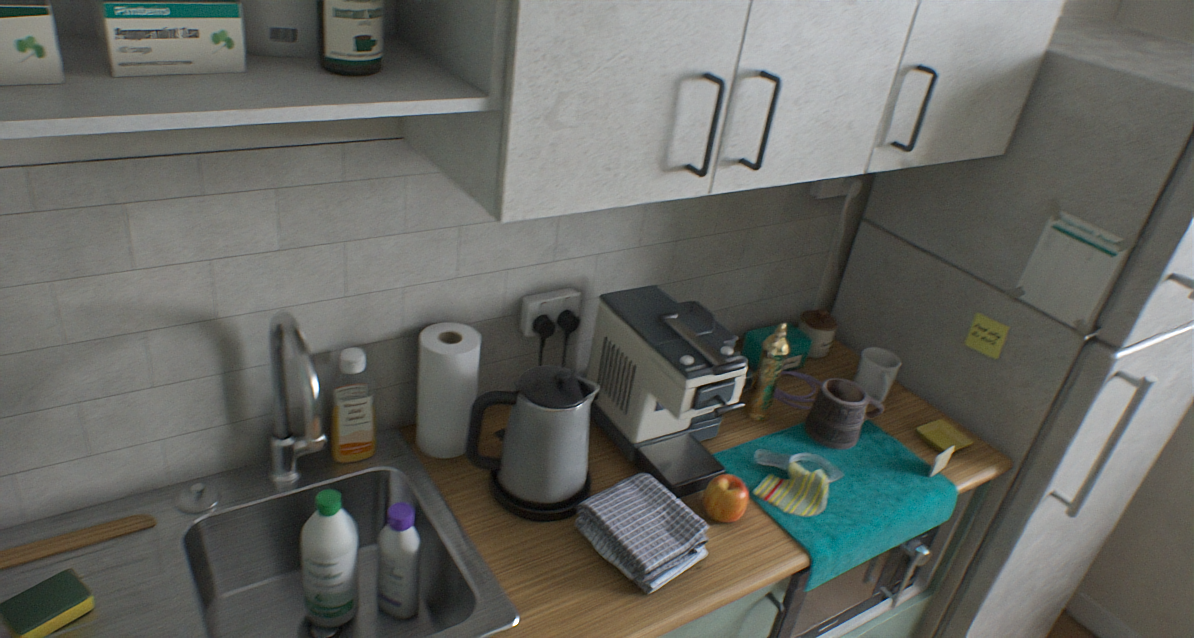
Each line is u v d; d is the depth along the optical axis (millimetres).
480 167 1065
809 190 1856
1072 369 1609
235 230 1203
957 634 1931
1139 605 2409
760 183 1271
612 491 1375
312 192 1236
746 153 1221
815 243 1967
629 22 1001
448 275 1444
